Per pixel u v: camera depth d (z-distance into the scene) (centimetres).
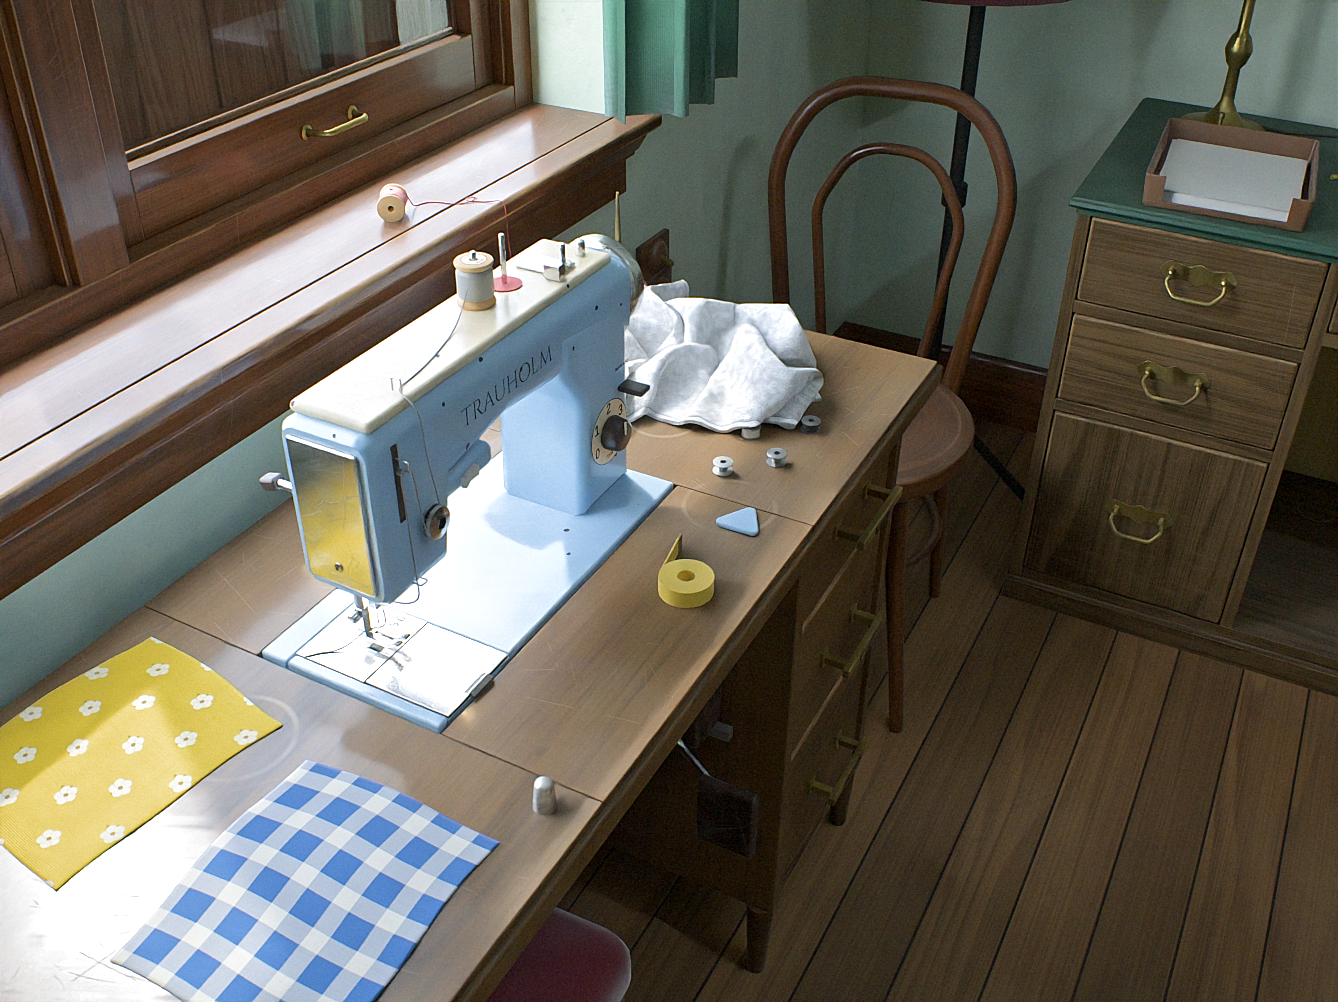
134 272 124.4
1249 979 164.2
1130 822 186.9
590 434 115.1
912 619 225.9
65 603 111.0
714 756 148.1
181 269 129.7
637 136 170.5
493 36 170.2
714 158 205.6
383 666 101.7
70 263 118.4
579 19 168.6
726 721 144.1
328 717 97.4
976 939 169.9
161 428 111.4
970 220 264.0
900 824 186.8
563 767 93.3
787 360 139.5
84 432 104.2
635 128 169.7
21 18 105.9
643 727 96.7
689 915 173.3
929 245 271.2
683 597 108.0
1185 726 203.5
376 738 95.6
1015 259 263.5
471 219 142.5
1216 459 199.3
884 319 285.2
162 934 80.6
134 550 116.8
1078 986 163.7
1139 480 207.5
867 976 165.2
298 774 92.3
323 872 85.0
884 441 132.3
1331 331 181.3
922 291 277.3
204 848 86.6
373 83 152.5
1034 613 227.3
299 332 121.7
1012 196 188.8
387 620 106.4
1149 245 188.0
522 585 110.4
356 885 84.1
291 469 92.0
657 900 175.3
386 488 90.2
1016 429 280.1
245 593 109.9
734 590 110.6
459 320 101.1
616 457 121.0
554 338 105.4
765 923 159.2
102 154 117.2
